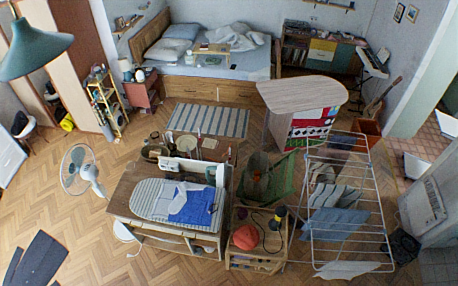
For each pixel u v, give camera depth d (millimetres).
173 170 1613
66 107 2718
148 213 1350
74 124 3011
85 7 2141
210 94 3382
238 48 3345
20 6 1651
